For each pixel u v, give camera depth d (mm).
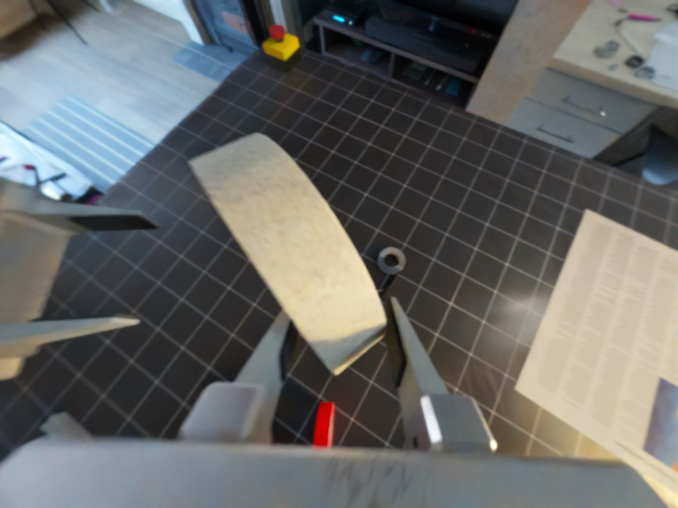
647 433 374
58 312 455
